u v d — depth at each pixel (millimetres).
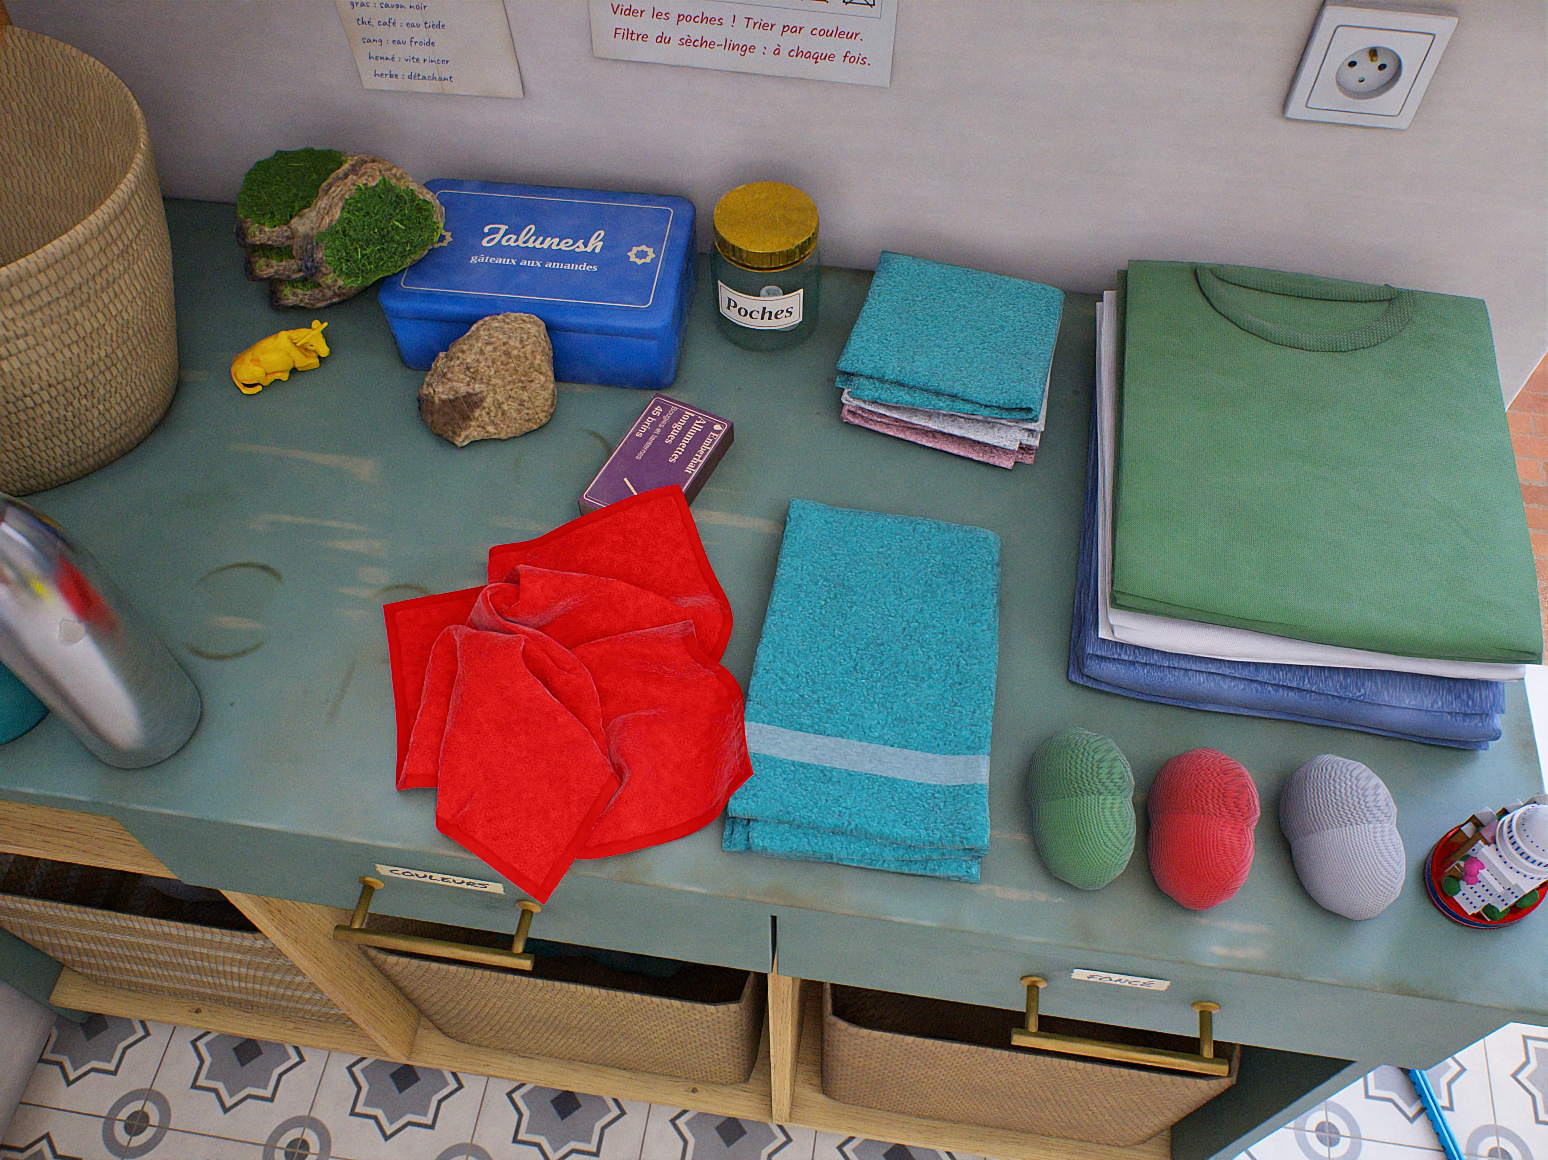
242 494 915
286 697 825
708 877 759
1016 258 1012
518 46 920
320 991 1367
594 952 1481
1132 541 779
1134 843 737
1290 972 729
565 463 931
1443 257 950
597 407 960
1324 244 957
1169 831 735
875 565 857
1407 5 798
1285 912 748
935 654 819
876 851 748
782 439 943
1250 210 942
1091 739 754
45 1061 1566
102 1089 1549
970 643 822
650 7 877
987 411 887
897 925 752
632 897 817
